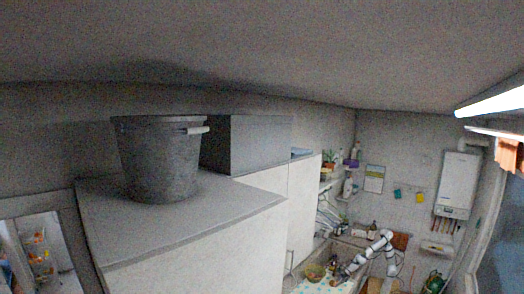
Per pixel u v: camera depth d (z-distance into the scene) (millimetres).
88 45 293
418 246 2258
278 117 962
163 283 322
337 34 291
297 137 1692
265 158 932
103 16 204
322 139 2041
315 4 207
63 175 592
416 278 2245
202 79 780
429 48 273
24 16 141
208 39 337
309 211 1270
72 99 593
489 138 1522
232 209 513
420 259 2228
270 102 1399
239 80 811
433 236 2127
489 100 431
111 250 301
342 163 2251
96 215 409
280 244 592
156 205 504
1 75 322
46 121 531
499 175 1220
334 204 2535
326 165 1991
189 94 961
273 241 562
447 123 1982
